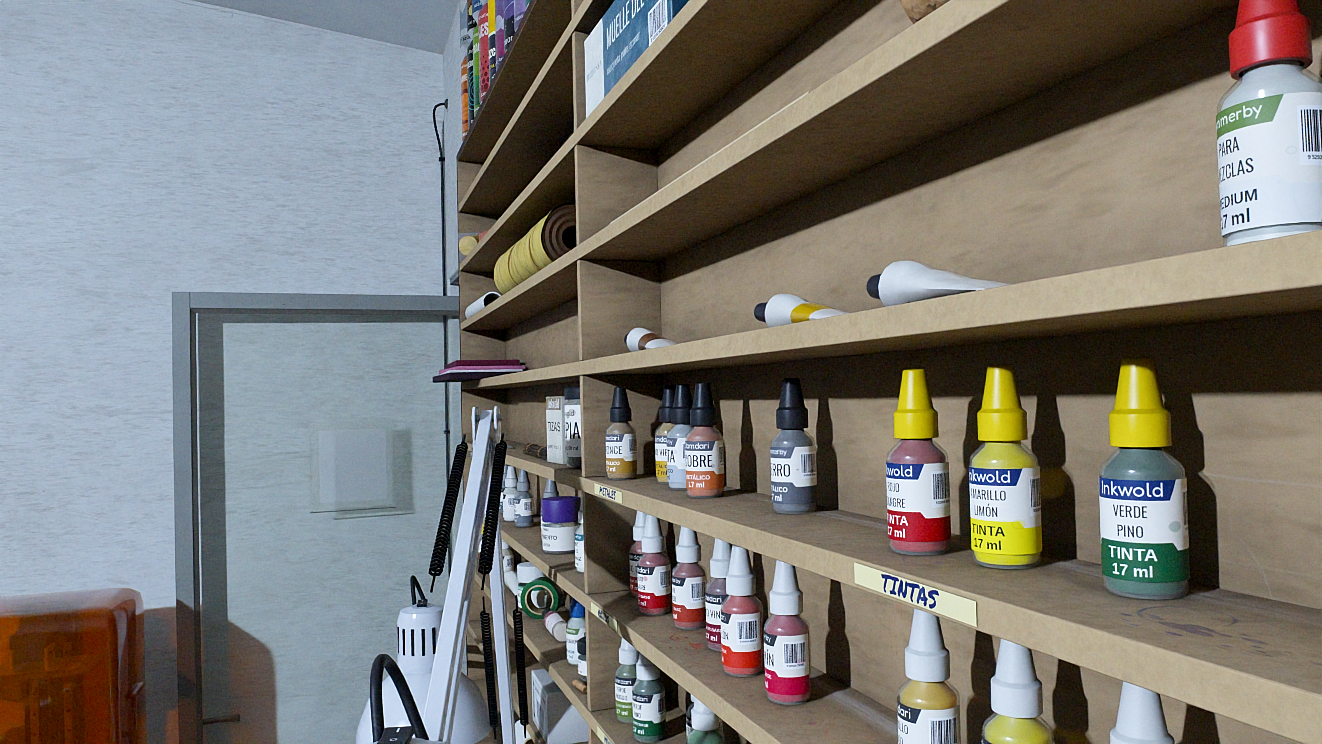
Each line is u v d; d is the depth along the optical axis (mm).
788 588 490
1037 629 271
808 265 552
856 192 500
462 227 1533
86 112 2130
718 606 588
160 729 2139
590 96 745
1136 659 237
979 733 409
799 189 534
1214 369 296
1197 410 302
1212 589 293
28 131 2087
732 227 651
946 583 315
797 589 493
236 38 2248
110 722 2104
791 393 512
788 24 538
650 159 805
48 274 2092
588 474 776
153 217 2172
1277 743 276
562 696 958
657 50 581
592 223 785
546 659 929
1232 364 290
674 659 576
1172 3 283
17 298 2069
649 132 753
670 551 790
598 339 783
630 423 790
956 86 358
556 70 880
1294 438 271
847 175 502
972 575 327
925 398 375
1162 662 229
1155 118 316
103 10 2148
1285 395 273
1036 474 338
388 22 2249
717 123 679
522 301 1105
